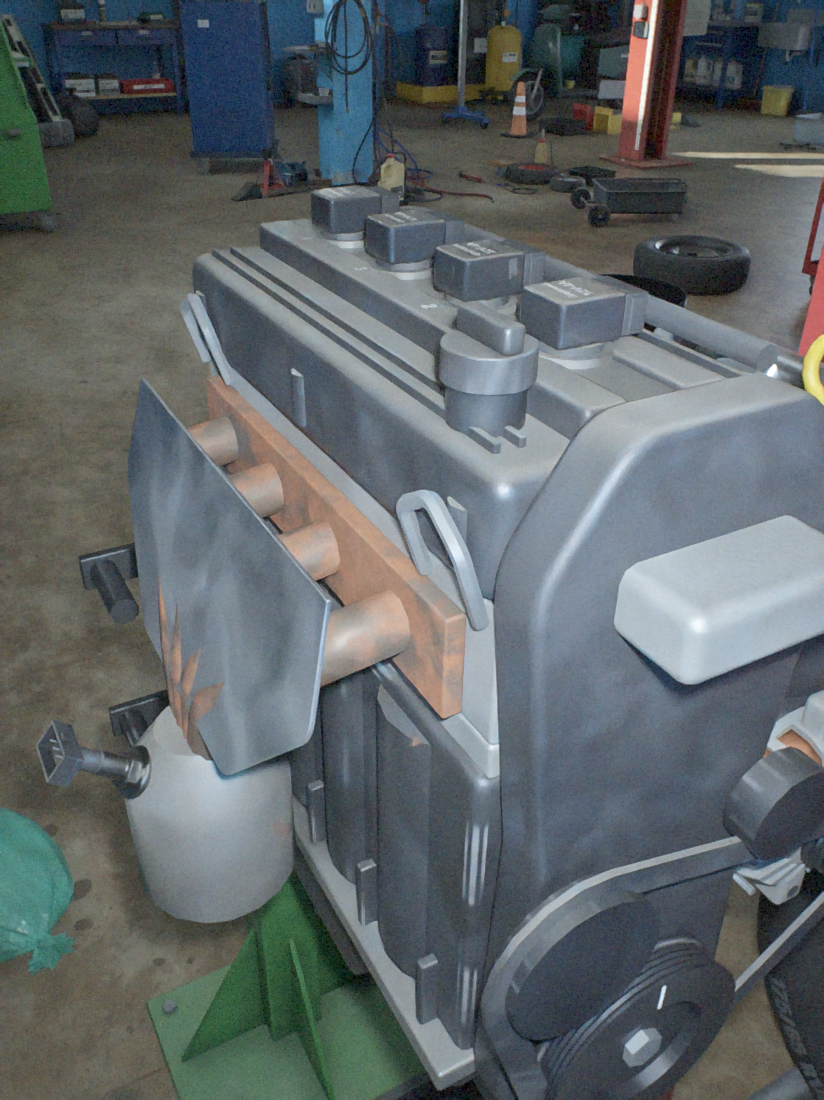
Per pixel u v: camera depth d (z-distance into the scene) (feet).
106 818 6.018
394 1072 4.621
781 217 20.693
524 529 1.265
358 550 1.678
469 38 37.004
